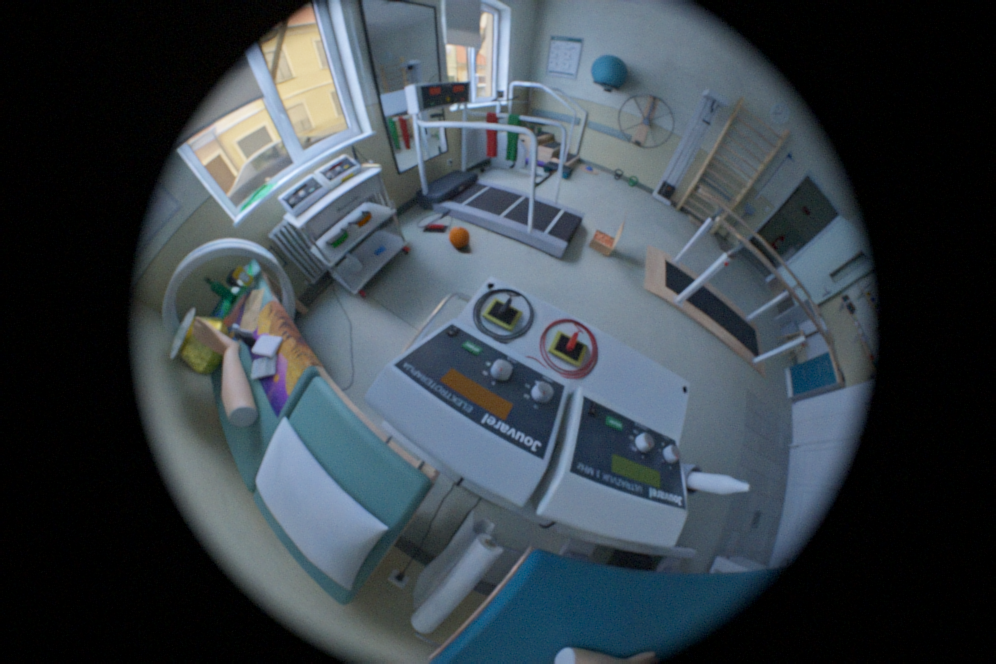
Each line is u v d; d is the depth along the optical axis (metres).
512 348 0.434
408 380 0.258
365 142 1.079
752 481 0.692
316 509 0.234
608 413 0.315
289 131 0.566
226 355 0.355
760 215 1.521
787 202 1.454
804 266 1.139
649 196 2.649
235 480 0.242
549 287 1.516
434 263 1.587
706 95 0.843
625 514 0.176
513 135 1.412
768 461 0.734
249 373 0.419
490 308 0.464
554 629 0.154
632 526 0.165
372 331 1.284
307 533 0.191
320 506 0.243
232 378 0.318
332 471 0.344
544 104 2.316
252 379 0.412
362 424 0.437
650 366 0.422
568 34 1.064
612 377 0.409
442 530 0.747
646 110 1.616
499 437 0.233
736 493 0.685
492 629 0.159
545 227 1.655
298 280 1.207
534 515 0.277
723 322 1.433
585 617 0.169
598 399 0.339
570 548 0.662
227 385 0.289
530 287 1.506
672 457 0.238
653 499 0.185
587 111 2.124
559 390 0.332
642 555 0.574
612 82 1.342
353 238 1.093
